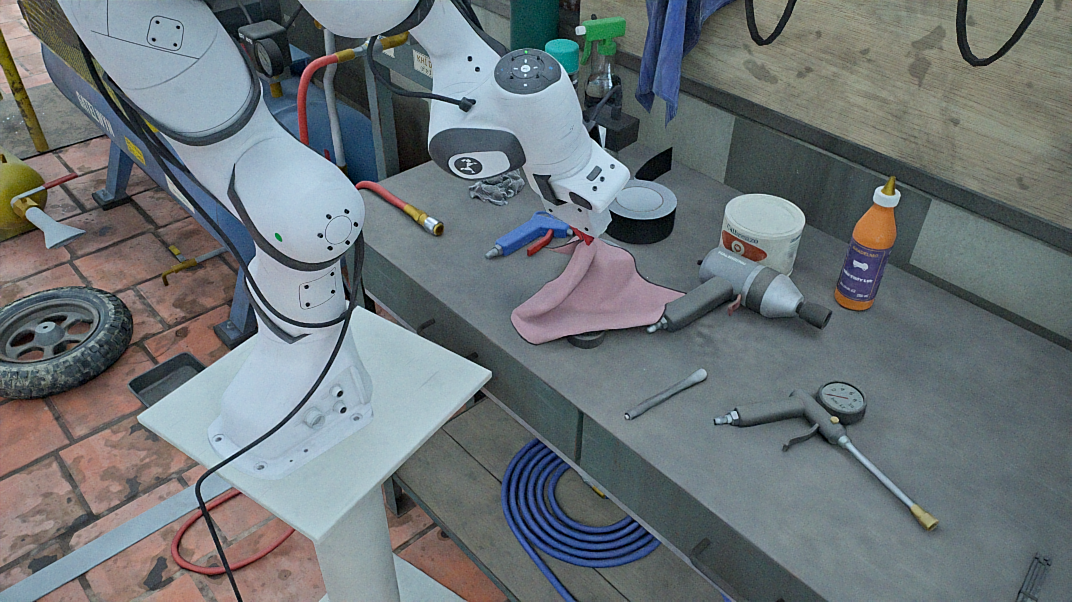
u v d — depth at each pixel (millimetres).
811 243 1356
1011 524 924
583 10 1592
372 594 1346
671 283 1266
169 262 2712
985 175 1146
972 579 868
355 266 981
